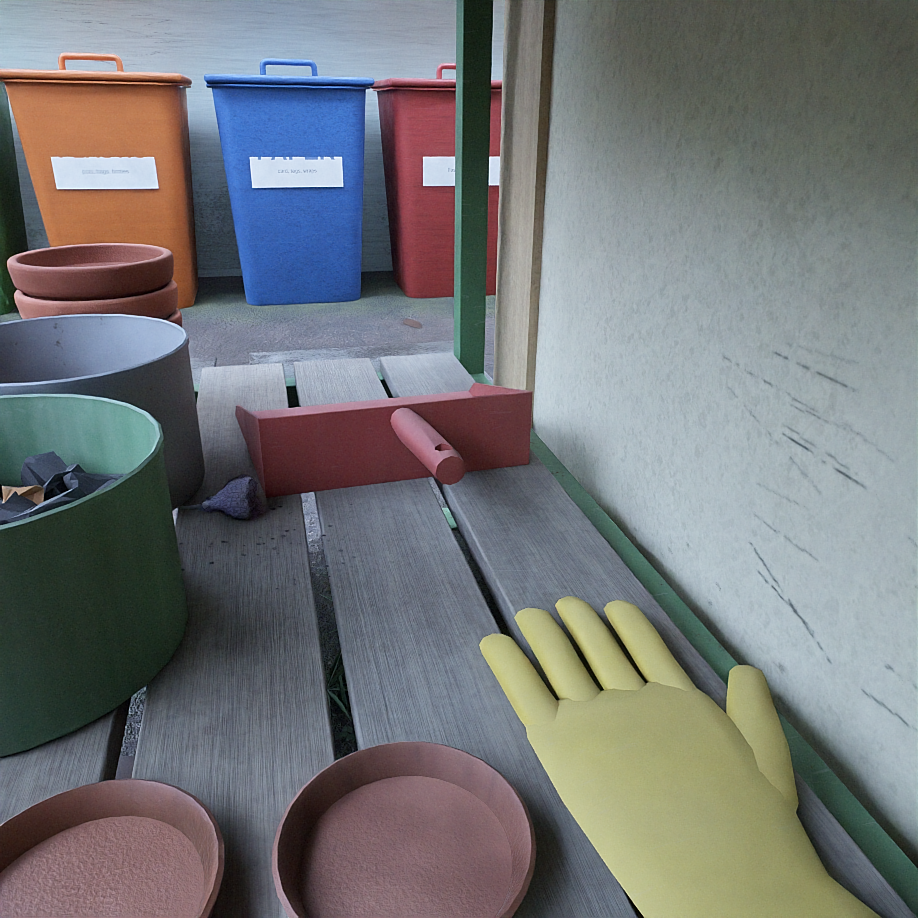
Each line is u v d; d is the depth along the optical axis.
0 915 0.272
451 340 1.756
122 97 1.758
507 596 0.459
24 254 0.677
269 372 0.838
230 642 0.417
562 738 0.337
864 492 0.373
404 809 0.313
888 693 0.370
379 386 0.800
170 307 0.687
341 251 2.027
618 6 0.572
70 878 0.284
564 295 0.724
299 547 0.507
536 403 0.828
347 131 1.903
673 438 0.548
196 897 0.278
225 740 0.353
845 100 0.363
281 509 0.555
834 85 0.369
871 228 0.355
